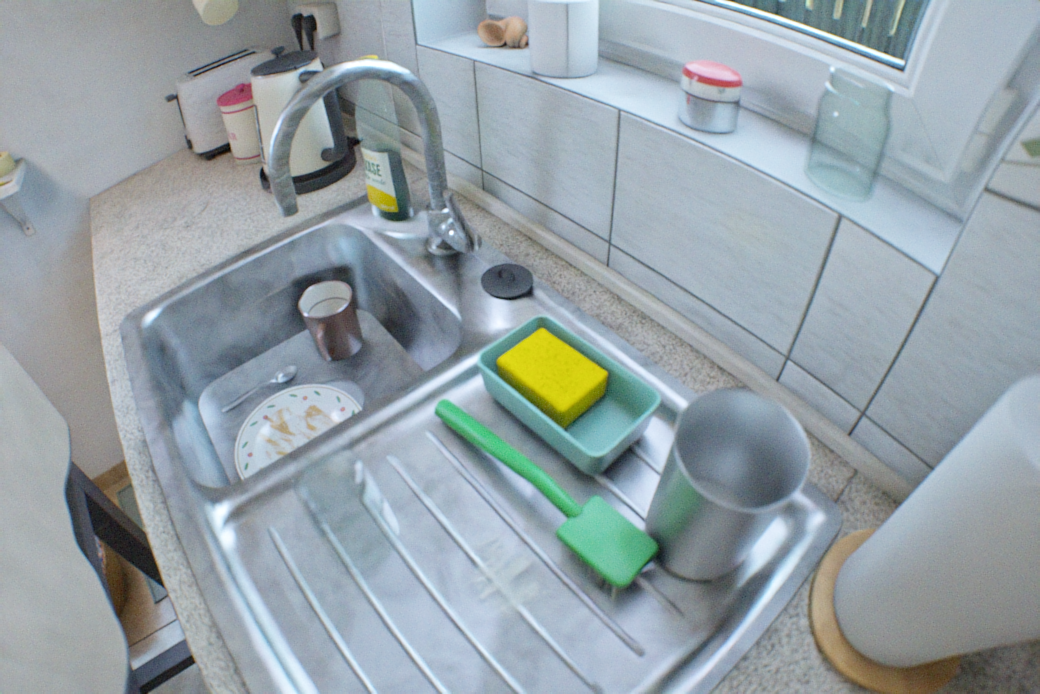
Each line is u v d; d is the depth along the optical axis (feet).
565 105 1.912
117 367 1.984
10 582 0.890
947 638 0.810
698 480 1.528
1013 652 1.013
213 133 3.284
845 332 1.390
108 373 1.960
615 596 1.321
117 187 3.341
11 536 1.001
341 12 2.911
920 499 0.884
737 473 1.434
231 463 2.236
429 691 1.155
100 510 1.945
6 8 2.364
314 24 2.938
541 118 2.055
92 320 3.797
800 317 1.514
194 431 2.125
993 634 0.737
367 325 2.846
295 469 1.618
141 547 2.208
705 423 1.334
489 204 2.573
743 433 1.334
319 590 1.359
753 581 1.288
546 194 2.275
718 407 1.292
